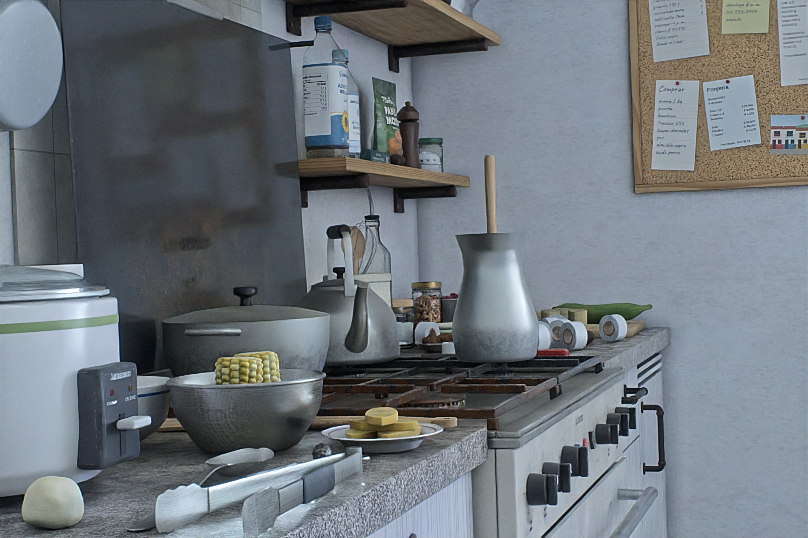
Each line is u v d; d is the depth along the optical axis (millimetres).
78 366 1083
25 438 1045
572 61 3118
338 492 1085
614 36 3084
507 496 1463
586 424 1873
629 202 3083
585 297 3123
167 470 1230
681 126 3027
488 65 3184
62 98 1757
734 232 3007
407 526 1245
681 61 3024
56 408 1063
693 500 3053
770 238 2982
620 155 3087
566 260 3135
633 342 2619
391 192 3072
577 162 3120
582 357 2168
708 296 3030
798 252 2963
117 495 1108
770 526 2999
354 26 2806
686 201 3041
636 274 3082
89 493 1122
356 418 1461
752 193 2992
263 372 1353
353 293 2066
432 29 2880
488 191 2030
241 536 927
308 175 2493
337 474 1101
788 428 2980
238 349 1669
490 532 1471
